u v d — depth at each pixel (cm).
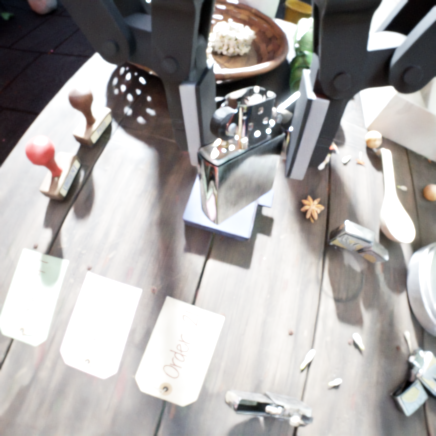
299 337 23.0
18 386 17.9
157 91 34.9
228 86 36.9
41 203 25.7
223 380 20.7
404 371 22.1
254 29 42.3
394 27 5.3
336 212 29.6
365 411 20.2
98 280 23.0
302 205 29.4
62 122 30.9
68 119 31.2
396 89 5.2
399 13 5.0
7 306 20.5
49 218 25.1
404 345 23.4
